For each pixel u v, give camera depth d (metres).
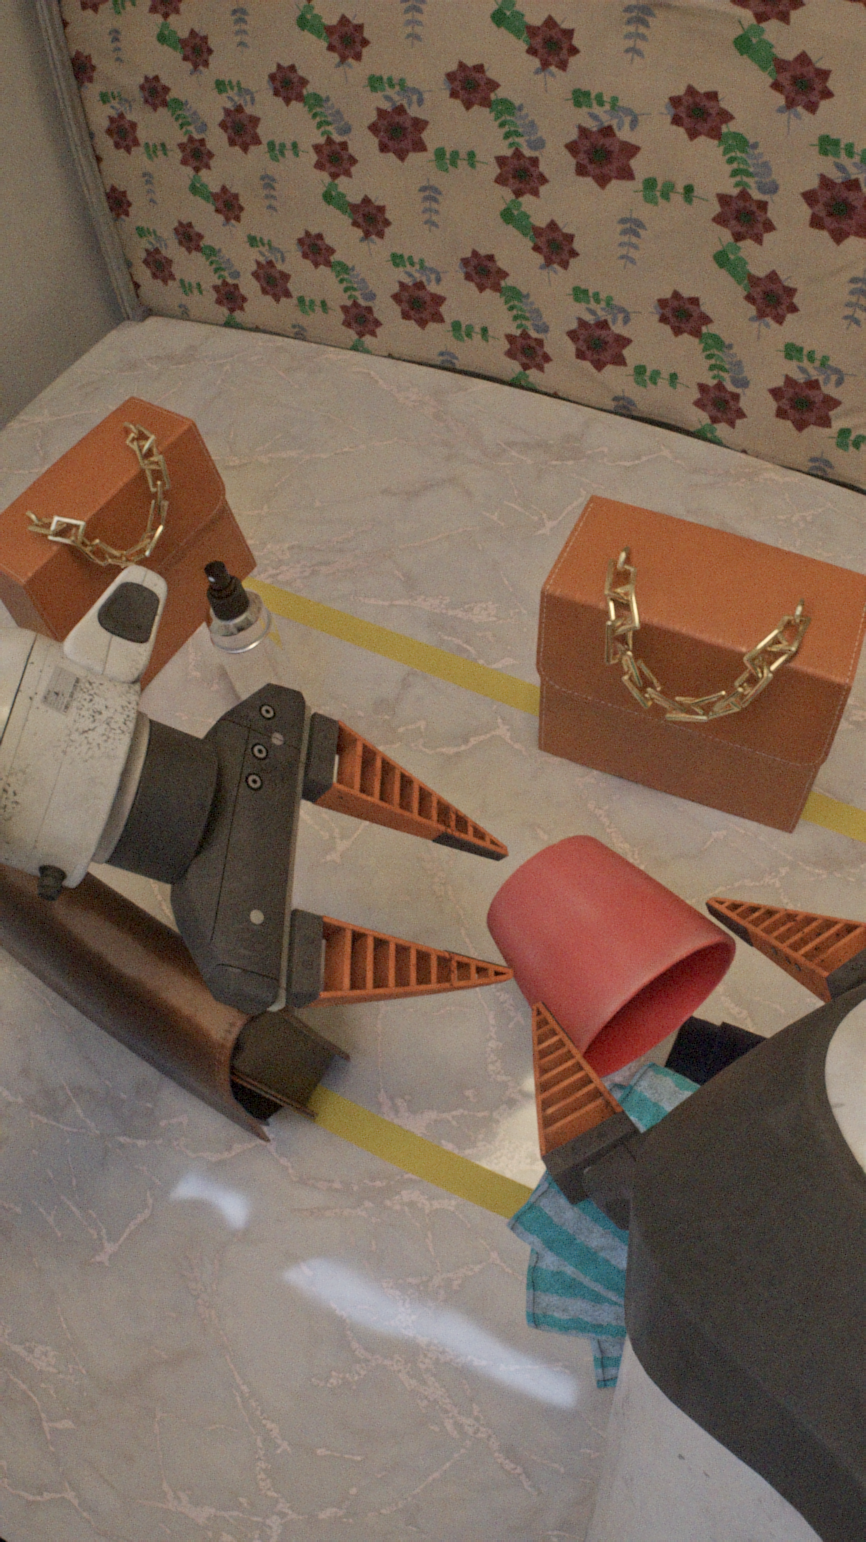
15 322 1.020
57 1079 0.540
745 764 0.615
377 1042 0.572
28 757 0.261
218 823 0.331
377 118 0.724
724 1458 0.069
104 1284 0.457
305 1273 0.479
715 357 0.822
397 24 0.627
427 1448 0.412
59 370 1.143
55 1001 0.574
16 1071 0.540
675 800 0.676
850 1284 0.067
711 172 0.663
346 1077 0.558
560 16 0.578
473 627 0.766
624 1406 0.095
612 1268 0.454
